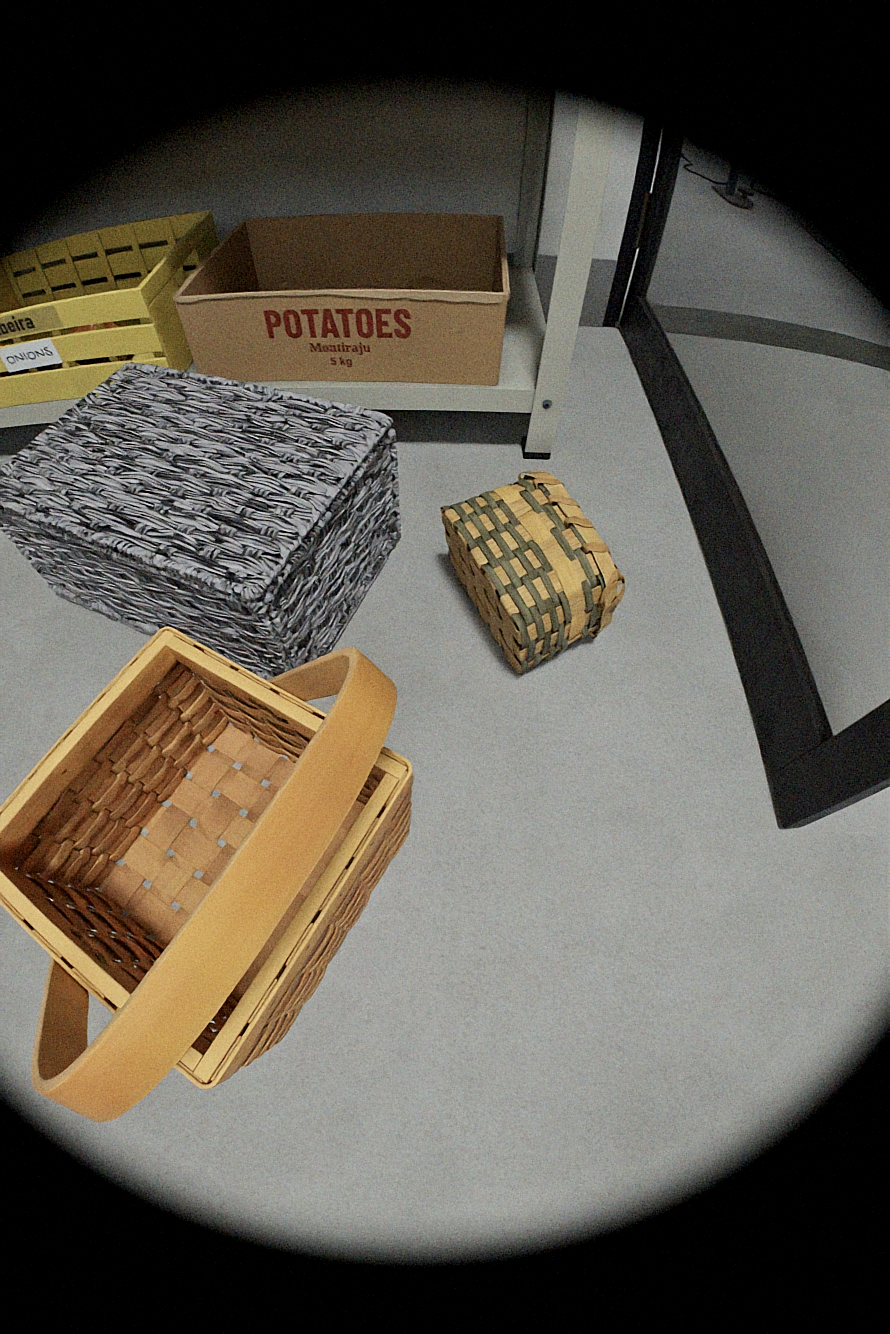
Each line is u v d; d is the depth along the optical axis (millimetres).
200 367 617
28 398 630
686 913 407
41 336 735
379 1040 367
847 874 415
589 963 391
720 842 435
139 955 342
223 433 475
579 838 442
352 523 484
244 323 567
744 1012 366
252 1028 247
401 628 556
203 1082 235
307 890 421
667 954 392
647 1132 328
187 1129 333
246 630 431
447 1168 322
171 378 533
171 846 441
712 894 414
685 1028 364
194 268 824
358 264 731
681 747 482
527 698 511
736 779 464
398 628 556
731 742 483
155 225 673
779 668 451
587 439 716
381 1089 350
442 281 745
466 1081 352
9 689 526
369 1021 374
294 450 458
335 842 441
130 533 410
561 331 543
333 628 531
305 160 683
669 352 694
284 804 168
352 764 186
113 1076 137
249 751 485
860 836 431
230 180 704
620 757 478
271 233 696
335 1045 366
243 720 465
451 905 417
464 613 565
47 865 357
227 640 475
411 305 539
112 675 532
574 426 732
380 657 538
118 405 510
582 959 393
